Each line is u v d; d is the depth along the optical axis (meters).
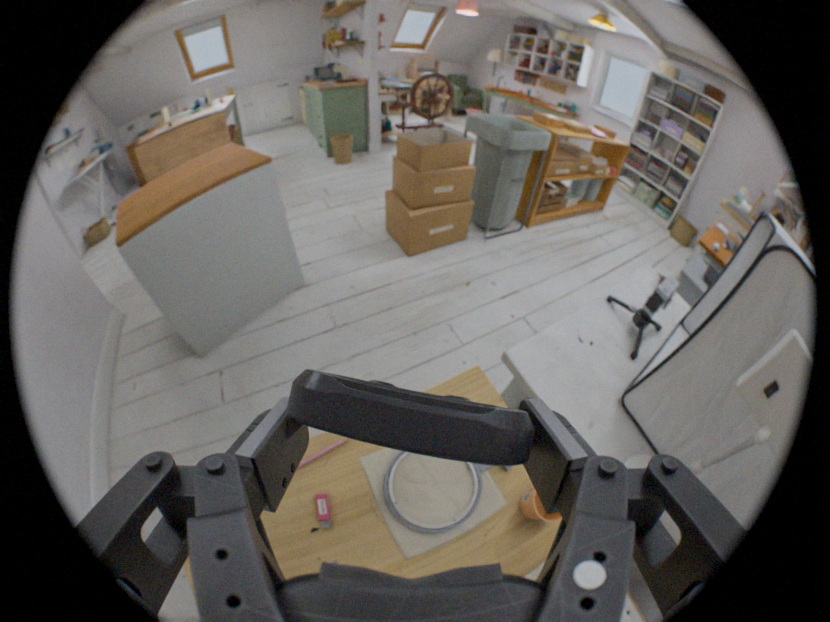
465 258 1.842
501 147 1.466
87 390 0.803
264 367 1.250
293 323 1.432
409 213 1.584
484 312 1.548
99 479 0.623
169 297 0.945
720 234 1.140
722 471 0.223
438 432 0.068
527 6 2.085
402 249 1.856
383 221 2.082
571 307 1.608
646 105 2.164
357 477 0.361
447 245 1.923
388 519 0.323
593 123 3.131
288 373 1.243
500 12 2.849
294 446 0.083
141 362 1.161
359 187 2.453
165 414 1.006
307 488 0.342
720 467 0.229
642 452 0.372
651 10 0.880
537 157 1.772
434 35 3.660
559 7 1.887
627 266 1.955
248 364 1.251
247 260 1.219
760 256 0.158
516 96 3.512
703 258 0.976
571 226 2.260
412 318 1.497
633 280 0.687
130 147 2.328
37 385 0.433
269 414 0.079
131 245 0.701
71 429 0.581
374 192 2.392
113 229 2.136
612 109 2.773
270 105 3.803
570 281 1.766
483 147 1.642
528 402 0.089
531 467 0.079
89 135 1.677
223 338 1.312
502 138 1.424
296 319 1.451
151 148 1.457
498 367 1.324
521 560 0.279
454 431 0.068
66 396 0.621
